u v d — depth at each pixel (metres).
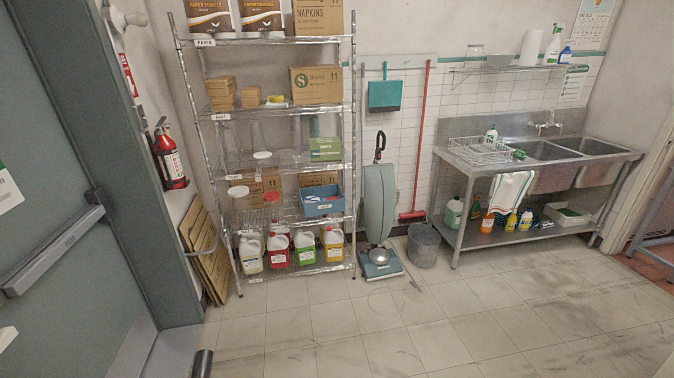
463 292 2.146
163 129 1.493
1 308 0.938
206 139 2.055
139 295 1.725
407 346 1.780
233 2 1.729
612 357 1.687
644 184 2.163
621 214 2.323
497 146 2.149
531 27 2.128
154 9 1.674
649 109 2.086
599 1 2.133
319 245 2.653
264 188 2.071
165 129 1.508
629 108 2.206
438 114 2.293
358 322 1.940
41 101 1.180
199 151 2.084
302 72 1.632
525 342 1.783
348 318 1.970
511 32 2.117
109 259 1.491
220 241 2.315
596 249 2.538
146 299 1.772
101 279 1.416
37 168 1.127
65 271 1.206
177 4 1.684
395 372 1.642
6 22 1.064
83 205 1.350
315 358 1.727
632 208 2.257
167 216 1.596
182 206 1.869
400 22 1.948
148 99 1.562
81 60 1.190
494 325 1.894
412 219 2.614
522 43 2.170
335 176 2.200
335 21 1.522
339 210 2.056
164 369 1.686
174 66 1.820
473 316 1.959
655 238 2.653
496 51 2.160
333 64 1.874
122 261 1.597
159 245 1.636
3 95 1.022
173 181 1.586
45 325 1.088
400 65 2.056
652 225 2.465
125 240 1.584
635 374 1.600
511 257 2.474
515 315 1.958
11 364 0.950
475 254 2.520
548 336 1.815
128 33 1.427
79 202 1.327
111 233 1.530
